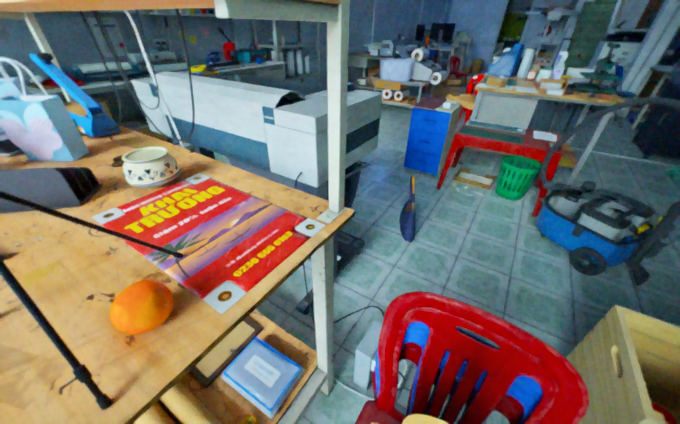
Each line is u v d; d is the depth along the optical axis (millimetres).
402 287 1508
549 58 7369
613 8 7081
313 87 4969
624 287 1532
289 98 1017
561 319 1356
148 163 626
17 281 254
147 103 1263
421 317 524
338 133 490
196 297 406
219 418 826
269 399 831
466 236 1887
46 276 435
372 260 1679
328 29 411
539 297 1466
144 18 2618
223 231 535
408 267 1635
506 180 2434
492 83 2480
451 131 2493
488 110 2563
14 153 820
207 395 877
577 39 7086
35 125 734
